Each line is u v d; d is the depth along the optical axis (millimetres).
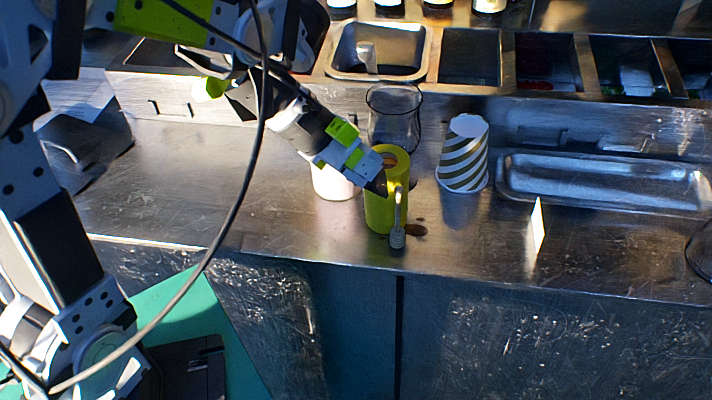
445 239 697
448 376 933
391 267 671
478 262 670
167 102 865
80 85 985
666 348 742
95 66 1027
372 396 1017
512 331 781
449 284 719
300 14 497
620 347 762
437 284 724
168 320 603
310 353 921
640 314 693
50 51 296
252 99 527
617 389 858
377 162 526
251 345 939
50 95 968
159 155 840
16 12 273
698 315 672
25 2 275
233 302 830
